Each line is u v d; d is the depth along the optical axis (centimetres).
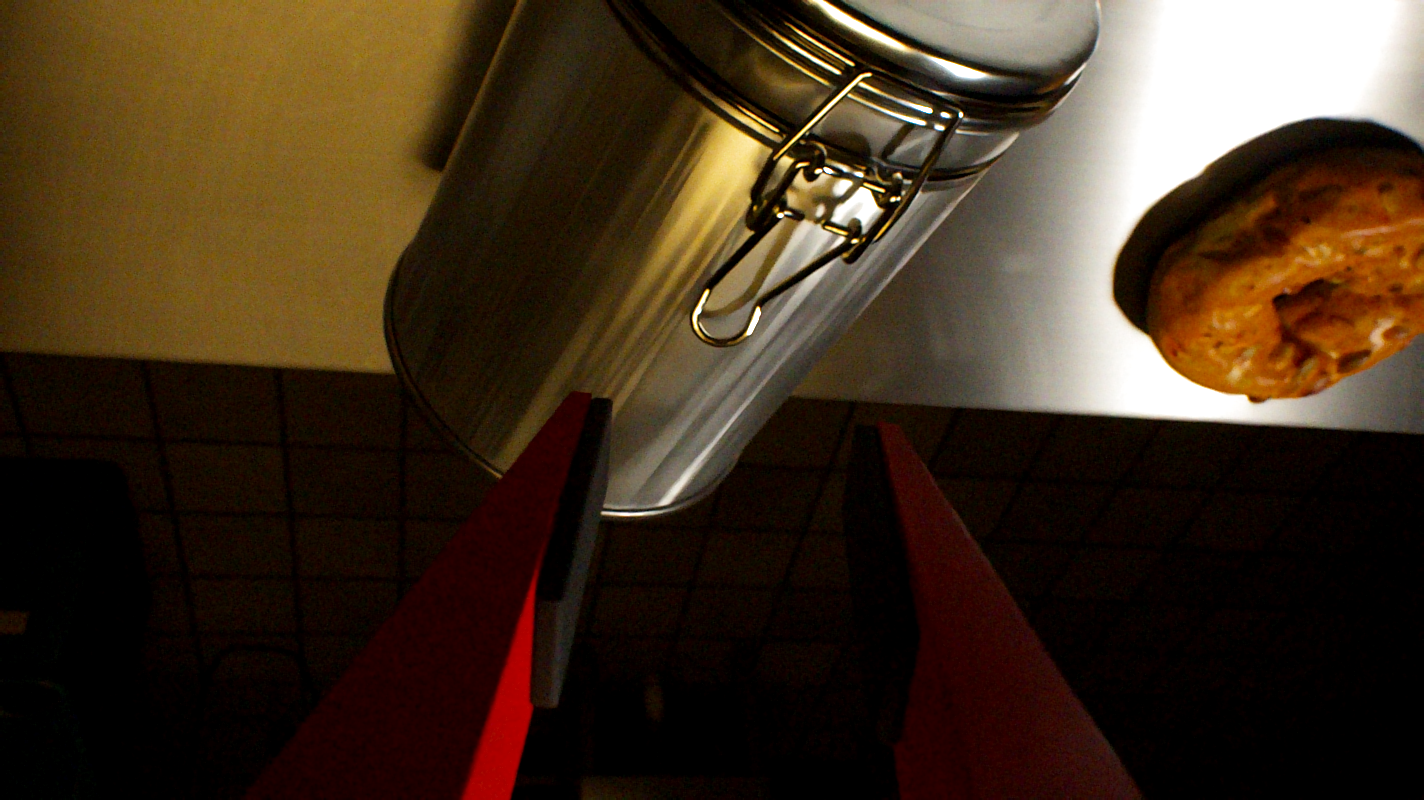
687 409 26.8
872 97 20.4
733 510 190.4
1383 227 35.0
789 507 191.1
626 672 222.1
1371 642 234.5
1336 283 38.9
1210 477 194.3
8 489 163.7
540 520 8.9
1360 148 35.9
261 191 34.1
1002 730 7.1
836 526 195.7
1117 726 252.0
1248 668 238.6
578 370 26.0
